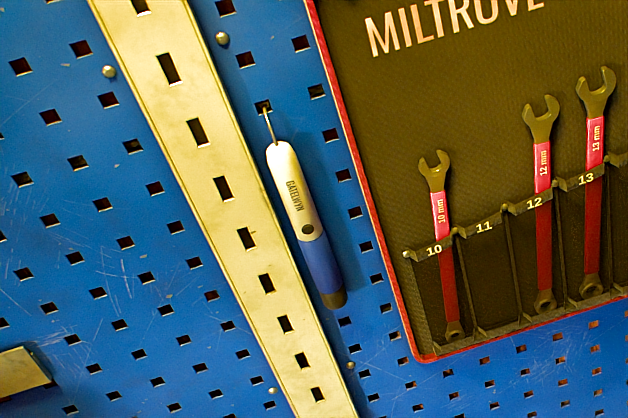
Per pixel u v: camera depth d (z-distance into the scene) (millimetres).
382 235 698
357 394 837
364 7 570
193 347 736
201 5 543
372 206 675
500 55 624
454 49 610
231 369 766
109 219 629
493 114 656
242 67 579
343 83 604
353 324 771
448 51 609
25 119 561
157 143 599
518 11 604
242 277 684
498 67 630
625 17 632
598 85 665
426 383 855
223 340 740
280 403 815
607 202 750
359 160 643
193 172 608
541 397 924
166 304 697
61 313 674
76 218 621
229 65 575
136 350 721
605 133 699
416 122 642
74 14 525
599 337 882
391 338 865
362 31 581
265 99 599
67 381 722
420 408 953
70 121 570
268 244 669
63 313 674
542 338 858
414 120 640
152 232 647
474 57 619
